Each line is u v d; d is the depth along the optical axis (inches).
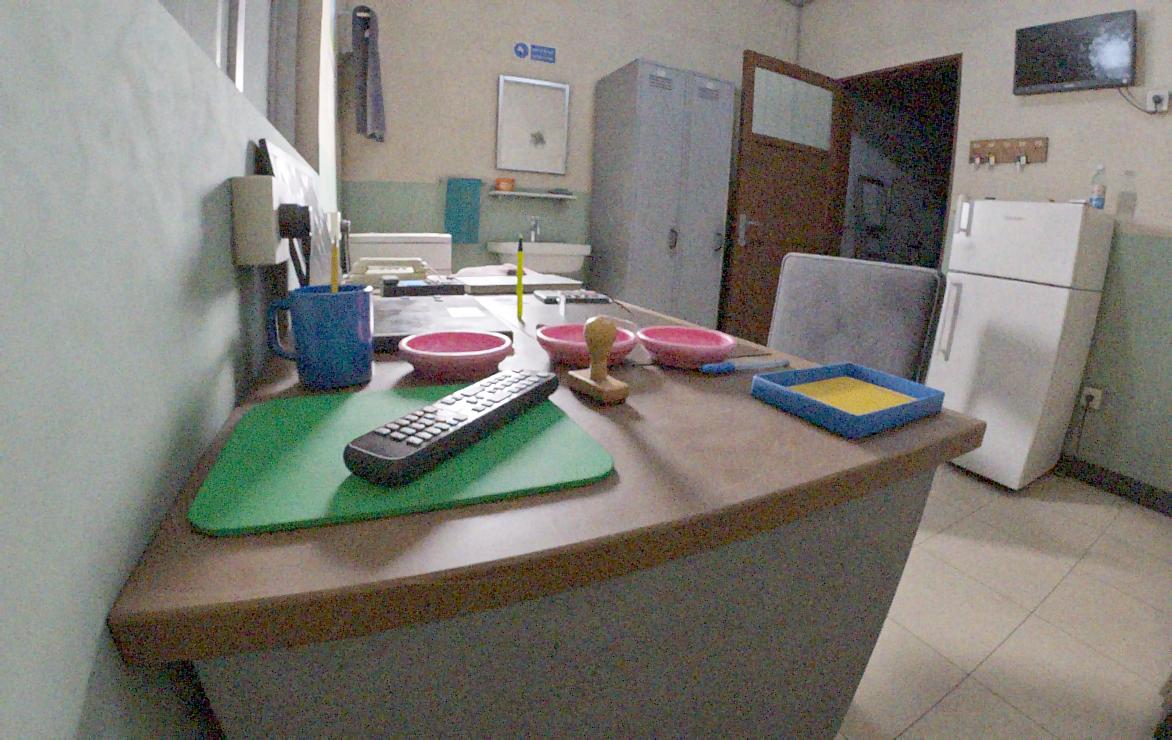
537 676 10.96
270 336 17.94
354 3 79.84
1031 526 57.88
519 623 10.29
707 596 12.75
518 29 93.52
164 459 9.31
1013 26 72.33
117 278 7.66
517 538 9.51
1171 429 56.59
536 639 10.62
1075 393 69.28
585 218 110.65
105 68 6.65
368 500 10.13
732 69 116.28
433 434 11.94
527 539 9.50
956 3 81.44
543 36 95.95
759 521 11.55
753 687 15.45
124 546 7.09
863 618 17.75
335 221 54.54
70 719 4.56
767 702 16.30
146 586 6.86
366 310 17.91
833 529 14.62
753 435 15.10
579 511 10.60
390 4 82.48
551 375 17.37
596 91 103.86
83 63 5.94
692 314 106.59
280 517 9.15
